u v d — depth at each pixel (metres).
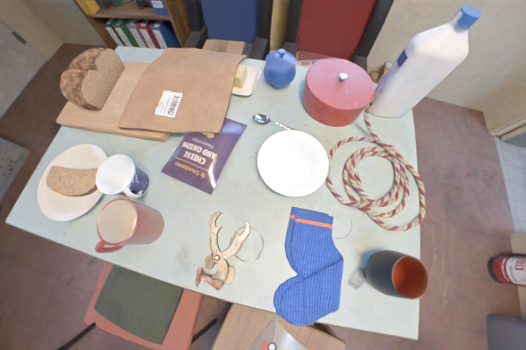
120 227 0.337
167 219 0.385
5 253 1.016
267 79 0.466
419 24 0.985
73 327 0.897
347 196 0.401
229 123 0.437
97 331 0.895
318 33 0.988
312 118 0.465
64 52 1.627
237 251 0.354
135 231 0.285
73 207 0.383
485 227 1.076
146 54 0.551
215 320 0.894
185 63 0.483
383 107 0.434
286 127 0.447
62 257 1.017
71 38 1.610
